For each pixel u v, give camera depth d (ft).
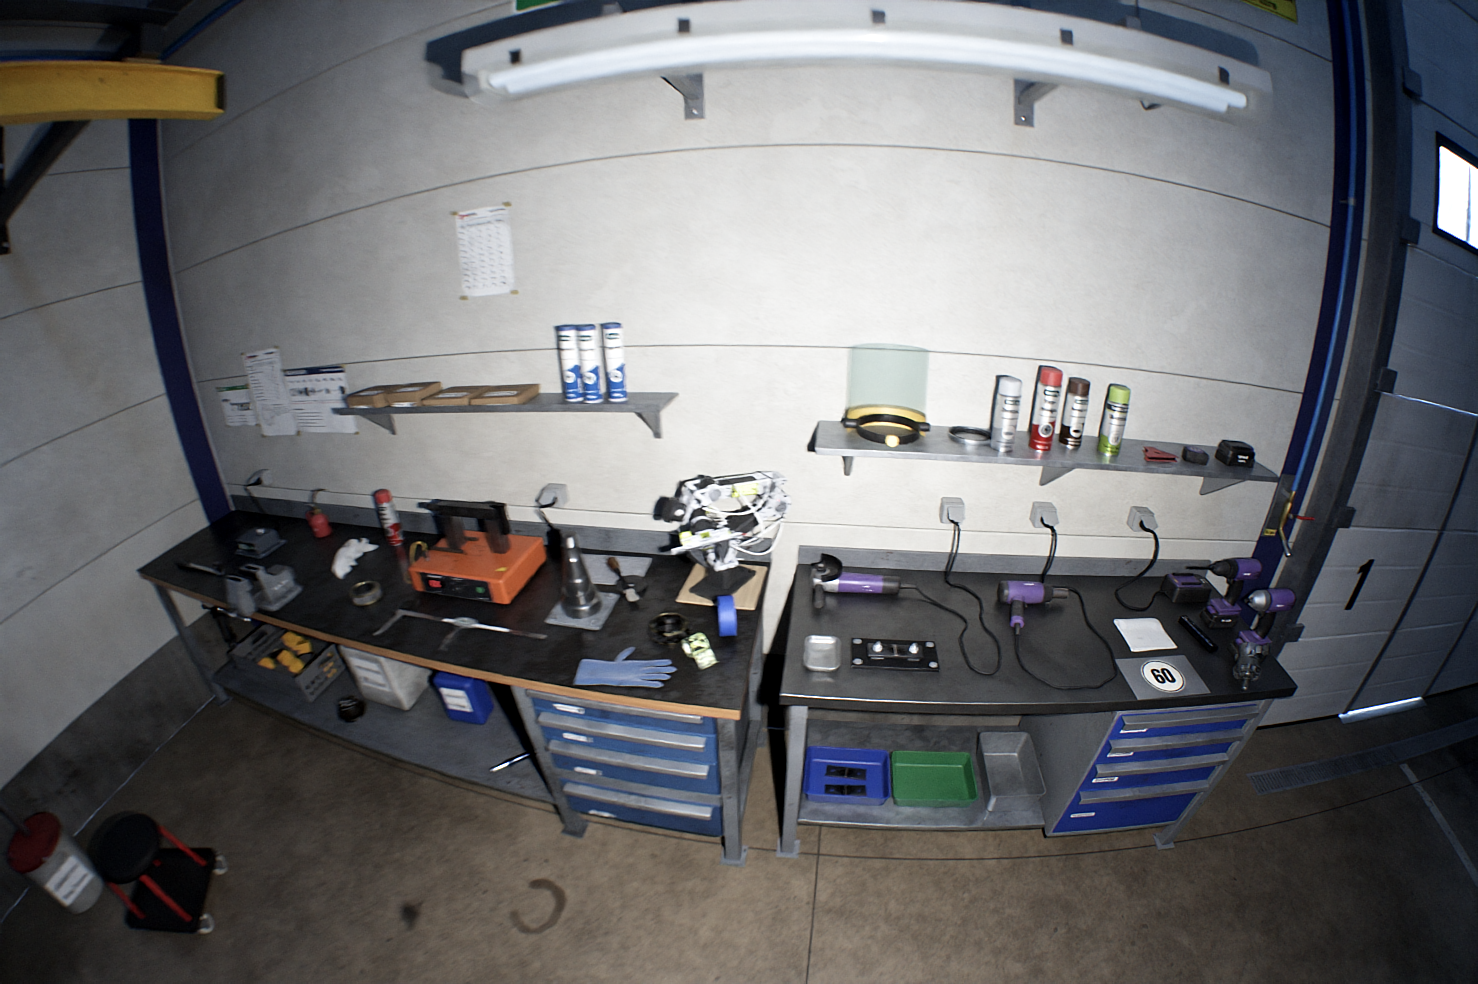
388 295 5.743
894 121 4.270
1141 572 5.605
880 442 4.718
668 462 6.083
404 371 6.141
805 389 5.497
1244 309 4.238
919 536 5.967
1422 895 2.634
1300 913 3.437
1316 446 4.570
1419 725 4.966
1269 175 3.588
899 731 6.754
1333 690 5.642
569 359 5.355
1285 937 3.272
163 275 5.910
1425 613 4.767
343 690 7.180
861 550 6.079
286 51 4.455
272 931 3.940
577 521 6.615
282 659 7.377
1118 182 4.072
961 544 5.924
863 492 5.860
